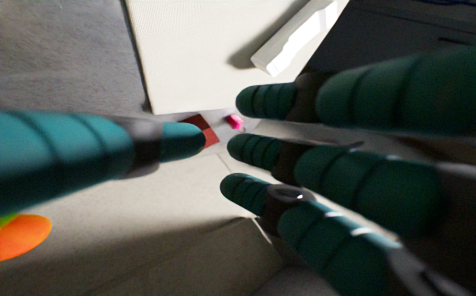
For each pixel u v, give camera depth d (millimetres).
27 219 78
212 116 329
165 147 73
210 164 416
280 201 74
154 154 70
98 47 156
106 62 170
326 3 189
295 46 224
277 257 293
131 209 287
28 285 194
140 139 62
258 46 229
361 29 823
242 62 241
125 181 322
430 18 648
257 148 81
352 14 835
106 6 135
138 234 262
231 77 258
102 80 183
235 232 306
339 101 51
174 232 278
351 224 60
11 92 158
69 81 170
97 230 252
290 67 296
